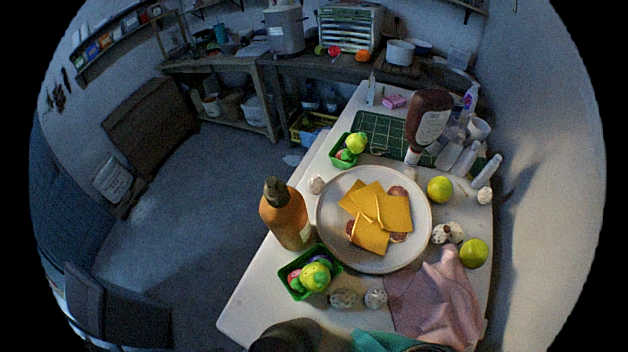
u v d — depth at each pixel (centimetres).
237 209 147.9
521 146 48.5
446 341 24.9
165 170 179.3
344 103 191.8
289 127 166.7
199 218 143.9
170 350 78.3
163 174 176.0
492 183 66.5
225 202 152.2
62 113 70.2
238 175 168.4
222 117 205.2
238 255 125.6
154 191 163.0
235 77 222.0
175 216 145.4
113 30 92.2
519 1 29.7
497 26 62.6
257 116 176.0
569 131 21.5
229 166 175.6
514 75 53.3
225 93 194.8
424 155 58.7
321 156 60.9
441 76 91.8
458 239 38.6
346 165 53.5
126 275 109.1
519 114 50.9
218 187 161.7
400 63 88.9
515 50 49.0
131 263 116.5
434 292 32.6
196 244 130.4
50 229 51.4
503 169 59.6
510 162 55.0
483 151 58.8
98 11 54.0
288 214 30.8
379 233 41.8
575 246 13.3
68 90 67.6
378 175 51.5
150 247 127.1
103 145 135.1
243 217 143.5
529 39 34.9
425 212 43.7
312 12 131.3
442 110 38.3
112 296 53.6
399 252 39.2
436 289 32.3
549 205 28.7
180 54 158.5
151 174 177.5
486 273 34.9
